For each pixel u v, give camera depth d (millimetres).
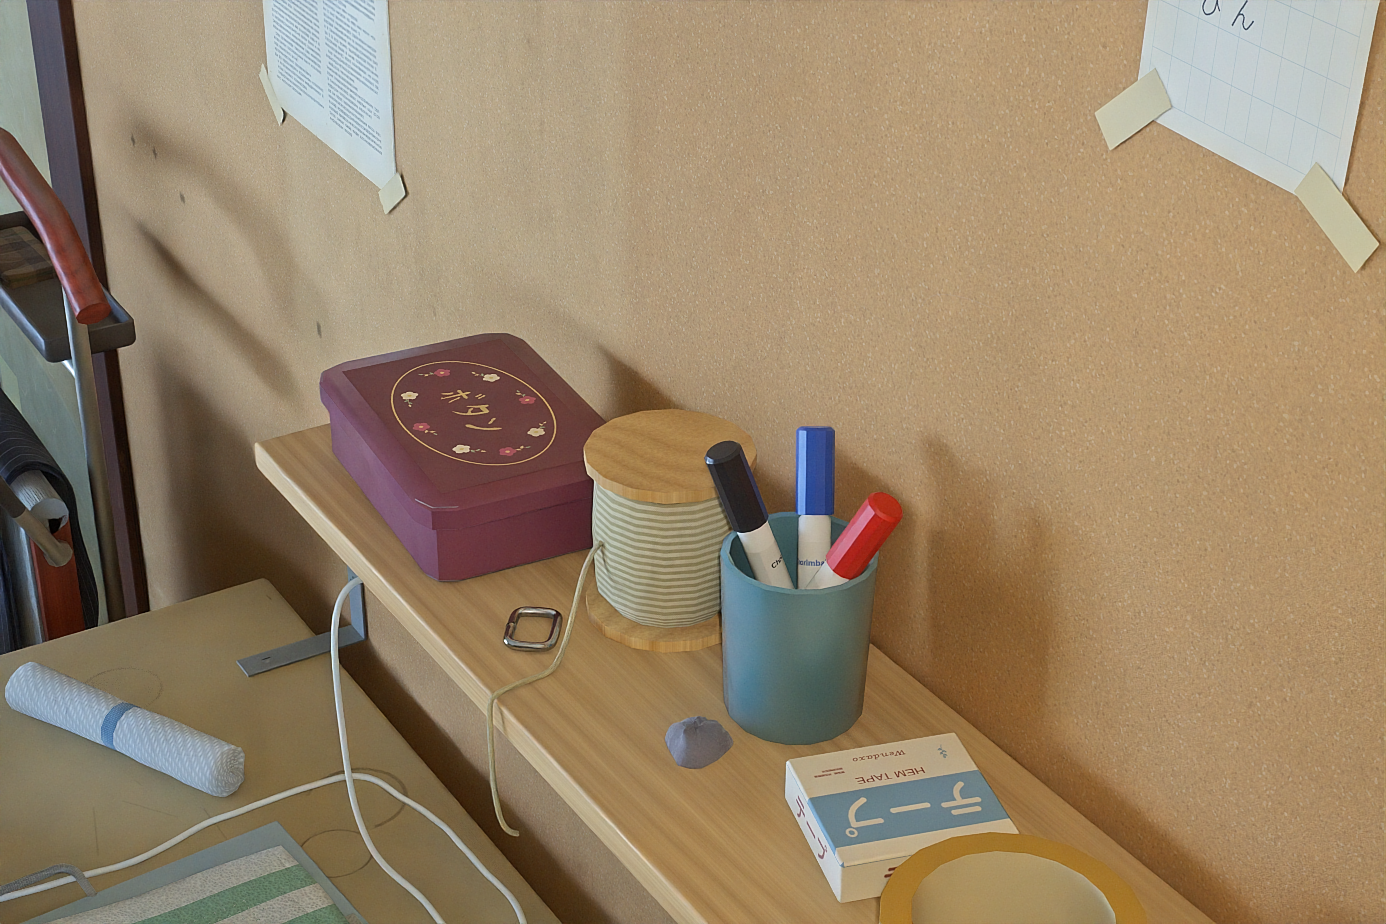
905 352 1021
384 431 1182
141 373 2123
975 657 1035
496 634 1104
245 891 1481
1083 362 913
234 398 1895
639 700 1057
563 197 1275
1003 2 898
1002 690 1023
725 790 998
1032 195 913
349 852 1533
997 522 993
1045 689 994
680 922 941
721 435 1097
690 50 1114
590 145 1231
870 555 982
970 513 1009
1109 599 938
